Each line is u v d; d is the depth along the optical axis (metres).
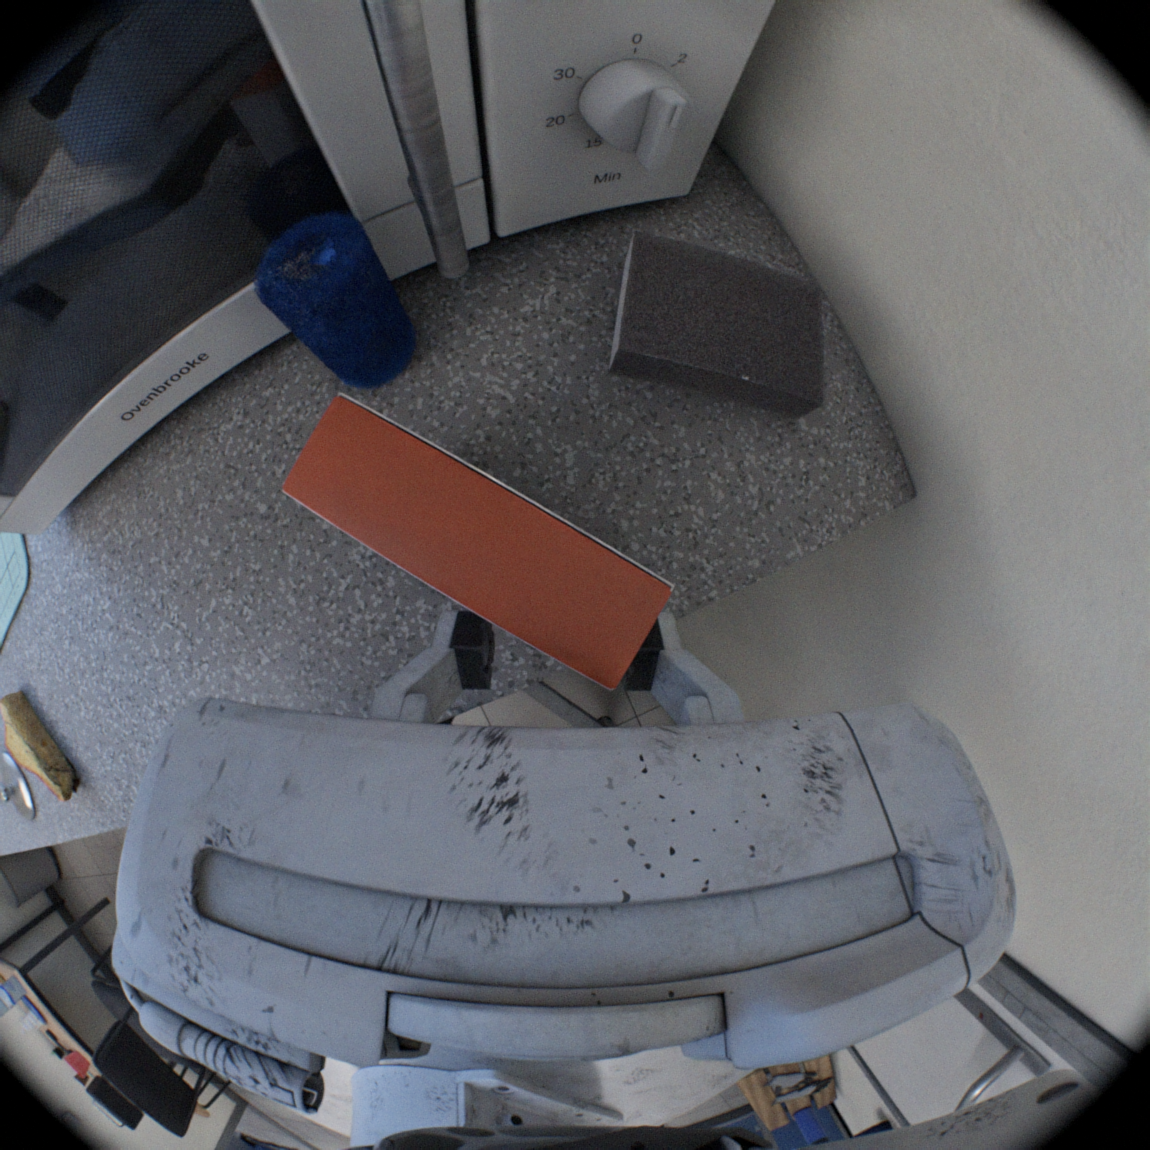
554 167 0.155
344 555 0.209
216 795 0.075
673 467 0.218
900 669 0.301
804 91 0.132
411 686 0.113
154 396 0.165
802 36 0.102
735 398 0.214
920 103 0.085
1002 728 0.199
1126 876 0.079
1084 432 0.104
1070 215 0.060
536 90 0.107
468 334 0.211
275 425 0.206
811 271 0.224
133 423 0.170
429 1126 0.144
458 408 0.212
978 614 0.206
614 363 0.203
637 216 0.216
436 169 0.096
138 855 0.058
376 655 0.211
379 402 0.209
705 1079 0.210
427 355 0.210
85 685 0.196
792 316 0.193
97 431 0.152
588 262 0.214
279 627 0.207
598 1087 0.204
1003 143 0.066
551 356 0.214
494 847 0.075
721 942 0.062
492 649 0.142
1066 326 0.091
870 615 0.322
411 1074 0.188
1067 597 0.137
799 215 0.203
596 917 0.067
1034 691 0.168
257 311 0.161
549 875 0.071
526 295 0.213
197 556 0.203
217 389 0.202
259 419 0.205
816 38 0.097
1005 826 0.198
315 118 0.084
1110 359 0.076
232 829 0.070
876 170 0.135
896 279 0.169
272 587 0.207
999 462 0.159
